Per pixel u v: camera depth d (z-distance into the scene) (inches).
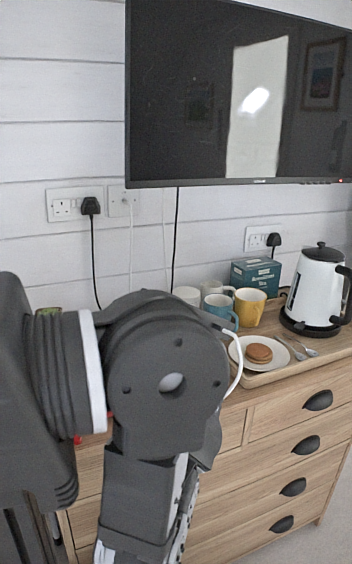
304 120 37.45
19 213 34.49
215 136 34.06
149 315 10.60
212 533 37.44
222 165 35.52
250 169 36.99
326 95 37.40
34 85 30.78
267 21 31.67
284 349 35.25
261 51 32.59
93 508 27.96
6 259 35.56
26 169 33.26
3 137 31.35
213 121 33.40
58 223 36.48
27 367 9.14
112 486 11.73
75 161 34.90
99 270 40.28
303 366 32.71
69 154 34.41
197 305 41.26
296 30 33.16
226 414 29.21
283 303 44.92
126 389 9.91
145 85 29.67
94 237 38.64
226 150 35.08
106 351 10.42
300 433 36.42
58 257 37.79
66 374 9.35
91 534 29.18
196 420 10.80
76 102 32.84
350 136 40.87
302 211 49.26
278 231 48.47
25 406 8.42
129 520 11.62
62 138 33.57
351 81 38.05
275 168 38.21
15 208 34.15
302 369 32.90
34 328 9.97
